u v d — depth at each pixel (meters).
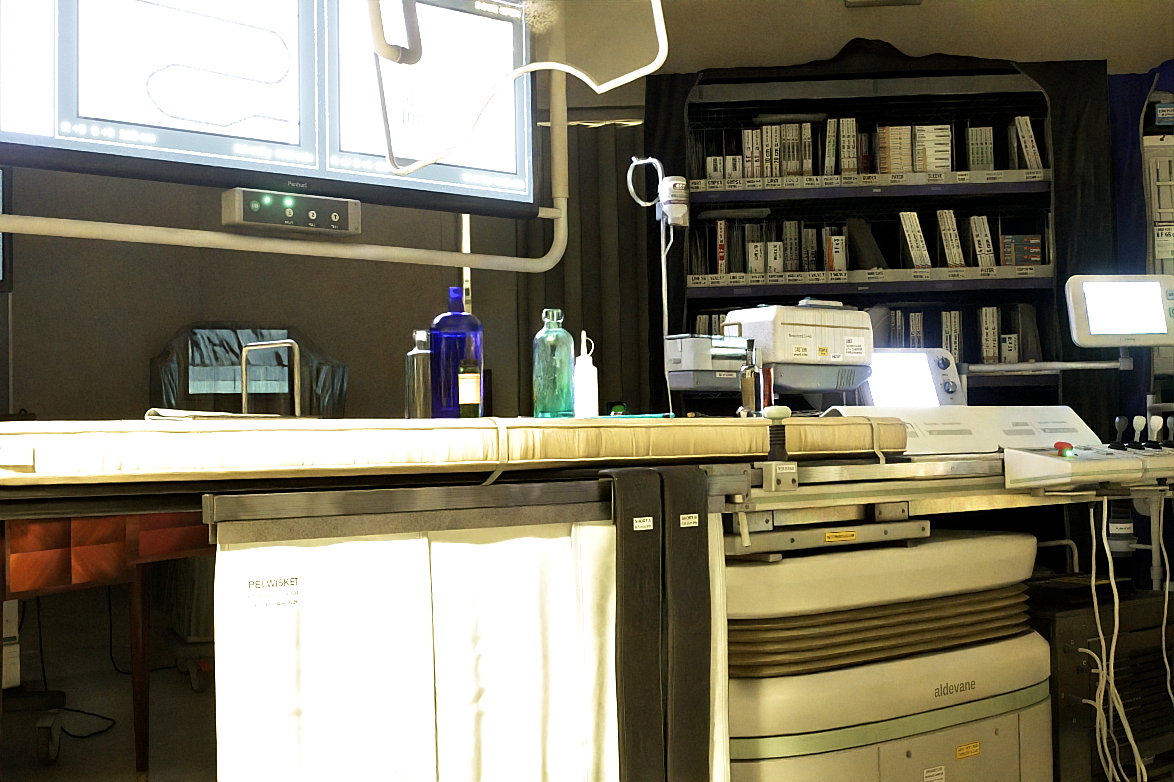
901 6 5.985
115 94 2.882
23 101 2.761
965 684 2.777
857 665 2.651
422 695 1.934
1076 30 5.935
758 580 2.491
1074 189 5.108
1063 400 5.095
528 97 3.577
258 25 3.098
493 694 2.031
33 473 1.722
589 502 2.130
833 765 2.550
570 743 2.100
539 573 2.072
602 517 2.138
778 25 6.015
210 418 2.008
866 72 5.204
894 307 5.817
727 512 2.427
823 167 5.326
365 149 3.262
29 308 5.670
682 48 6.038
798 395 5.798
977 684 2.803
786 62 6.008
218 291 6.129
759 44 6.018
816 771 2.533
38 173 5.715
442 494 1.966
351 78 3.245
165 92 2.952
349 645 1.857
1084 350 5.084
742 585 2.487
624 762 2.123
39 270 5.702
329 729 1.847
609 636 2.160
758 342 3.306
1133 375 5.082
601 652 2.139
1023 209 5.767
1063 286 5.107
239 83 3.063
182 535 2.839
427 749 1.935
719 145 5.885
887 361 3.676
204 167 3.005
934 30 5.973
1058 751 3.221
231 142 3.045
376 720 1.876
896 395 3.641
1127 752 3.397
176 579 5.508
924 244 5.210
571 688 2.105
